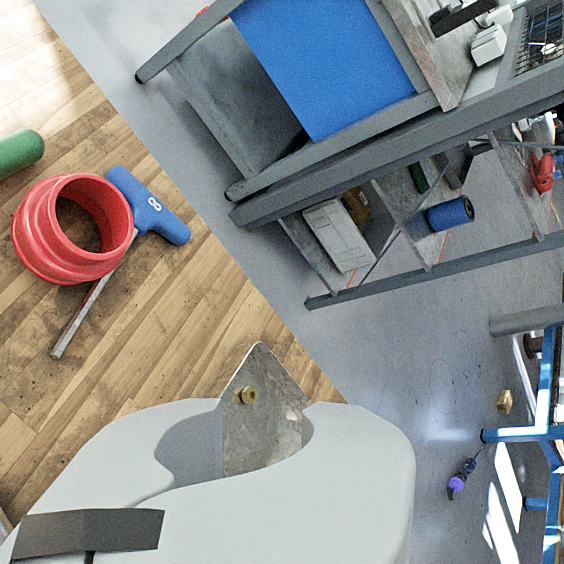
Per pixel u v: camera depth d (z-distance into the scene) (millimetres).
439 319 2893
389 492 96
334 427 131
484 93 1264
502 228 4110
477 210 3765
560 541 2525
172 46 1540
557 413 2876
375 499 93
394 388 2394
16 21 470
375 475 103
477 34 1537
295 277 2052
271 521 86
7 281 415
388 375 2381
